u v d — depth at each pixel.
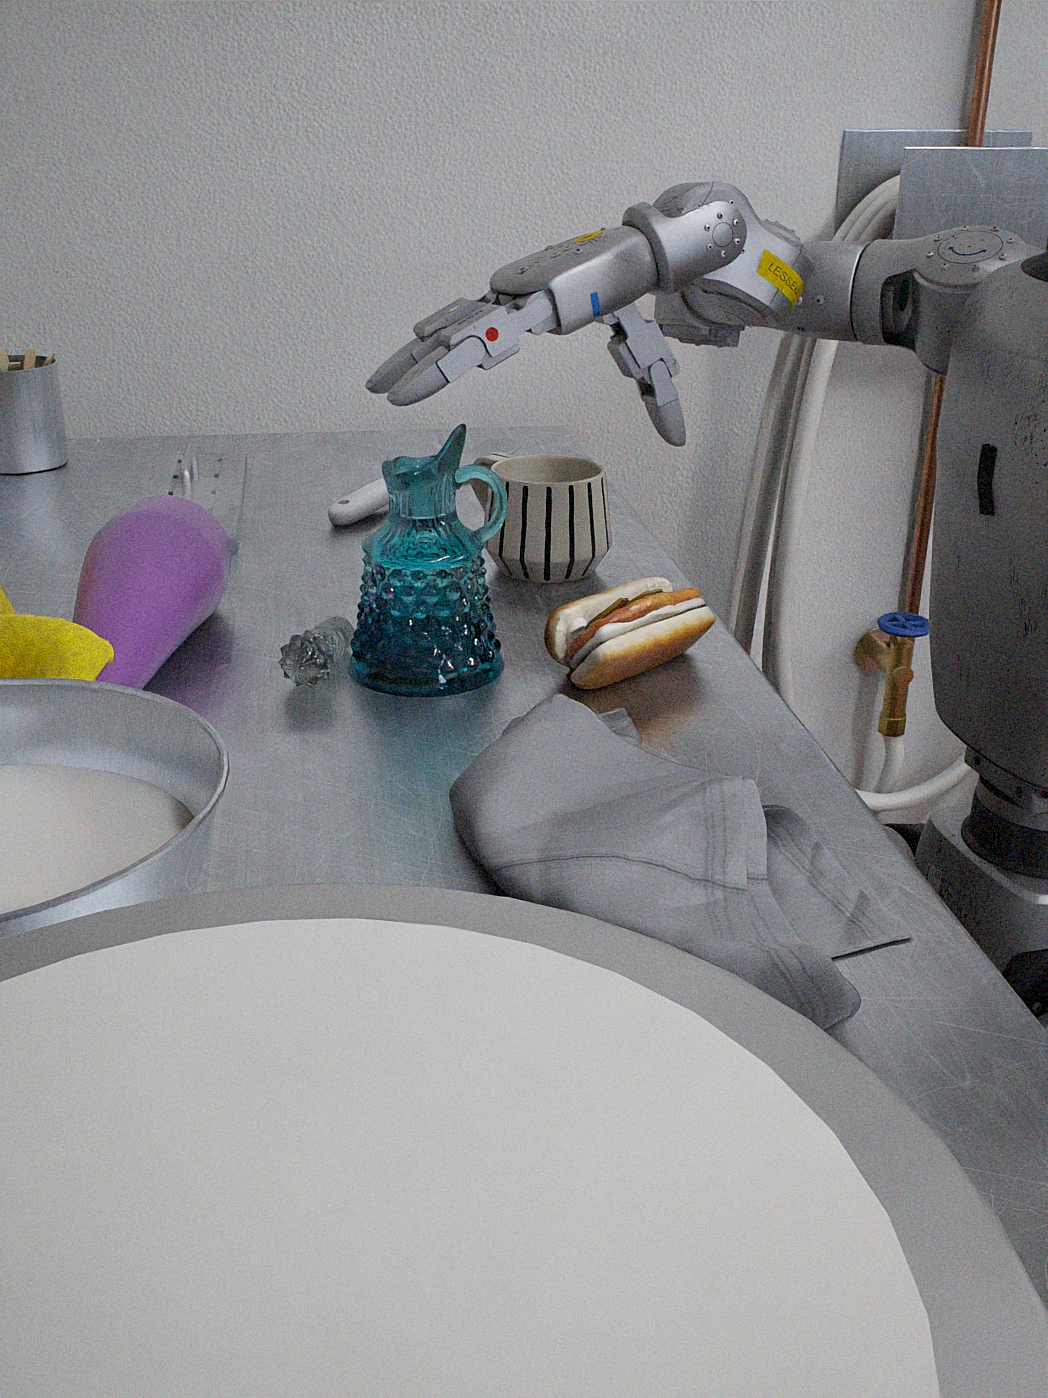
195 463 1.142
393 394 0.752
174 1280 0.261
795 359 1.401
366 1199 0.281
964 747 1.681
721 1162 0.292
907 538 1.552
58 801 0.573
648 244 0.779
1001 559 0.788
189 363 1.352
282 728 0.740
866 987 0.532
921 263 0.866
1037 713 0.791
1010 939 0.857
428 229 1.335
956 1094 0.476
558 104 1.307
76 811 0.566
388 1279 0.262
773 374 1.449
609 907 0.539
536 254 0.800
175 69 1.244
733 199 0.790
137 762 0.590
